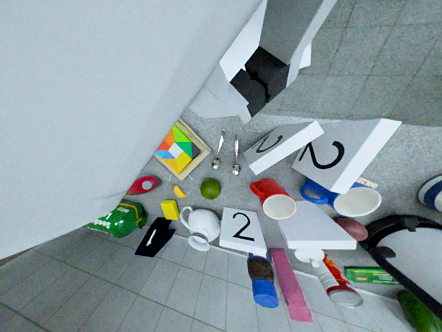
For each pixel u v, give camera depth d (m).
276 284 0.375
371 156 0.151
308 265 0.398
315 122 0.151
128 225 0.403
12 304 0.283
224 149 0.320
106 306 0.295
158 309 0.299
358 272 0.348
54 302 0.292
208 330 0.276
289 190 0.319
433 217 0.265
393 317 0.330
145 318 0.283
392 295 0.364
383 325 0.313
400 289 0.350
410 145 0.230
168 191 0.424
